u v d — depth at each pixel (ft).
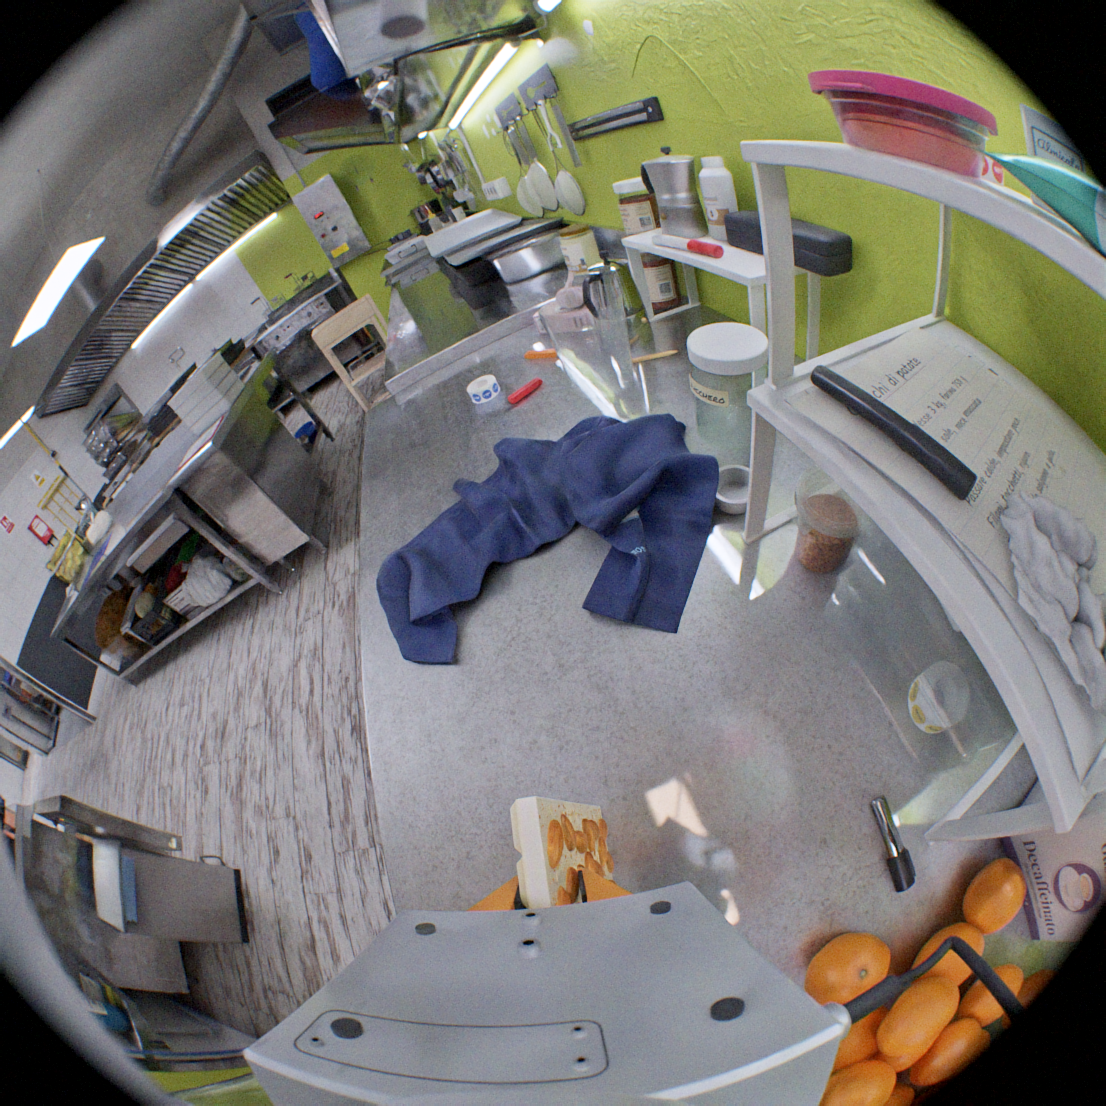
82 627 7.805
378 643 1.432
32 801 6.718
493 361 2.468
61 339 7.307
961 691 0.578
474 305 3.079
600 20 0.870
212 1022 1.661
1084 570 0.199
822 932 0.478
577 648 1.163
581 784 0.929
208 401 4.881
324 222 7.939
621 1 0.664
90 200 4.532
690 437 1.492
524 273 3.056
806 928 0.504
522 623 1.277
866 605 0.892
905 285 0.788
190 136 4.383
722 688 0.945
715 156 1.115
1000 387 0.479
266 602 6.467
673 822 0.795
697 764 0.859
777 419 0.716
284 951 2.674
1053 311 0.269
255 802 4.086
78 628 7.622
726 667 0.972
